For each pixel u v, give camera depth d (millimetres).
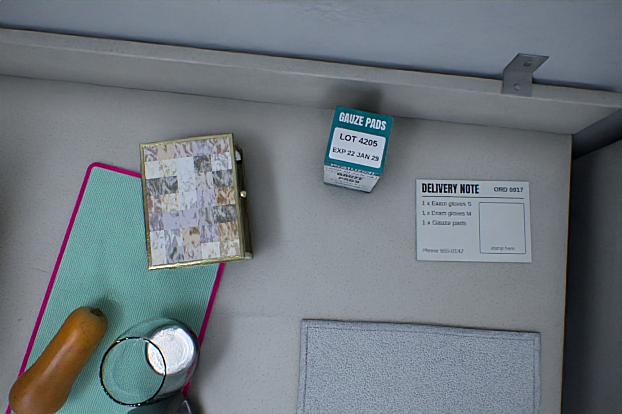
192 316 493
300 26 401
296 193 514
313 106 522
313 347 490
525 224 509
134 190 510
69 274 498
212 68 447
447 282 503
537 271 505
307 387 485
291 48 443
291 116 525
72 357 445
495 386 486
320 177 517
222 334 495
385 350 490
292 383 489
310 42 427
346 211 512
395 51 427
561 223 511
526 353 490
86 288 497
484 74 454
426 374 487
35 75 519
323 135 523
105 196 509
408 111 505
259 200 513
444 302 500
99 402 482
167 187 446
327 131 523
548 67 426
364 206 513
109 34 455
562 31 365
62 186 514
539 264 506
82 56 452
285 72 438
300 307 499
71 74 504
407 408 483
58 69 493
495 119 500
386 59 445
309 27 401
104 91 528
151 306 495
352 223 510
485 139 523
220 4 380
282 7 374
